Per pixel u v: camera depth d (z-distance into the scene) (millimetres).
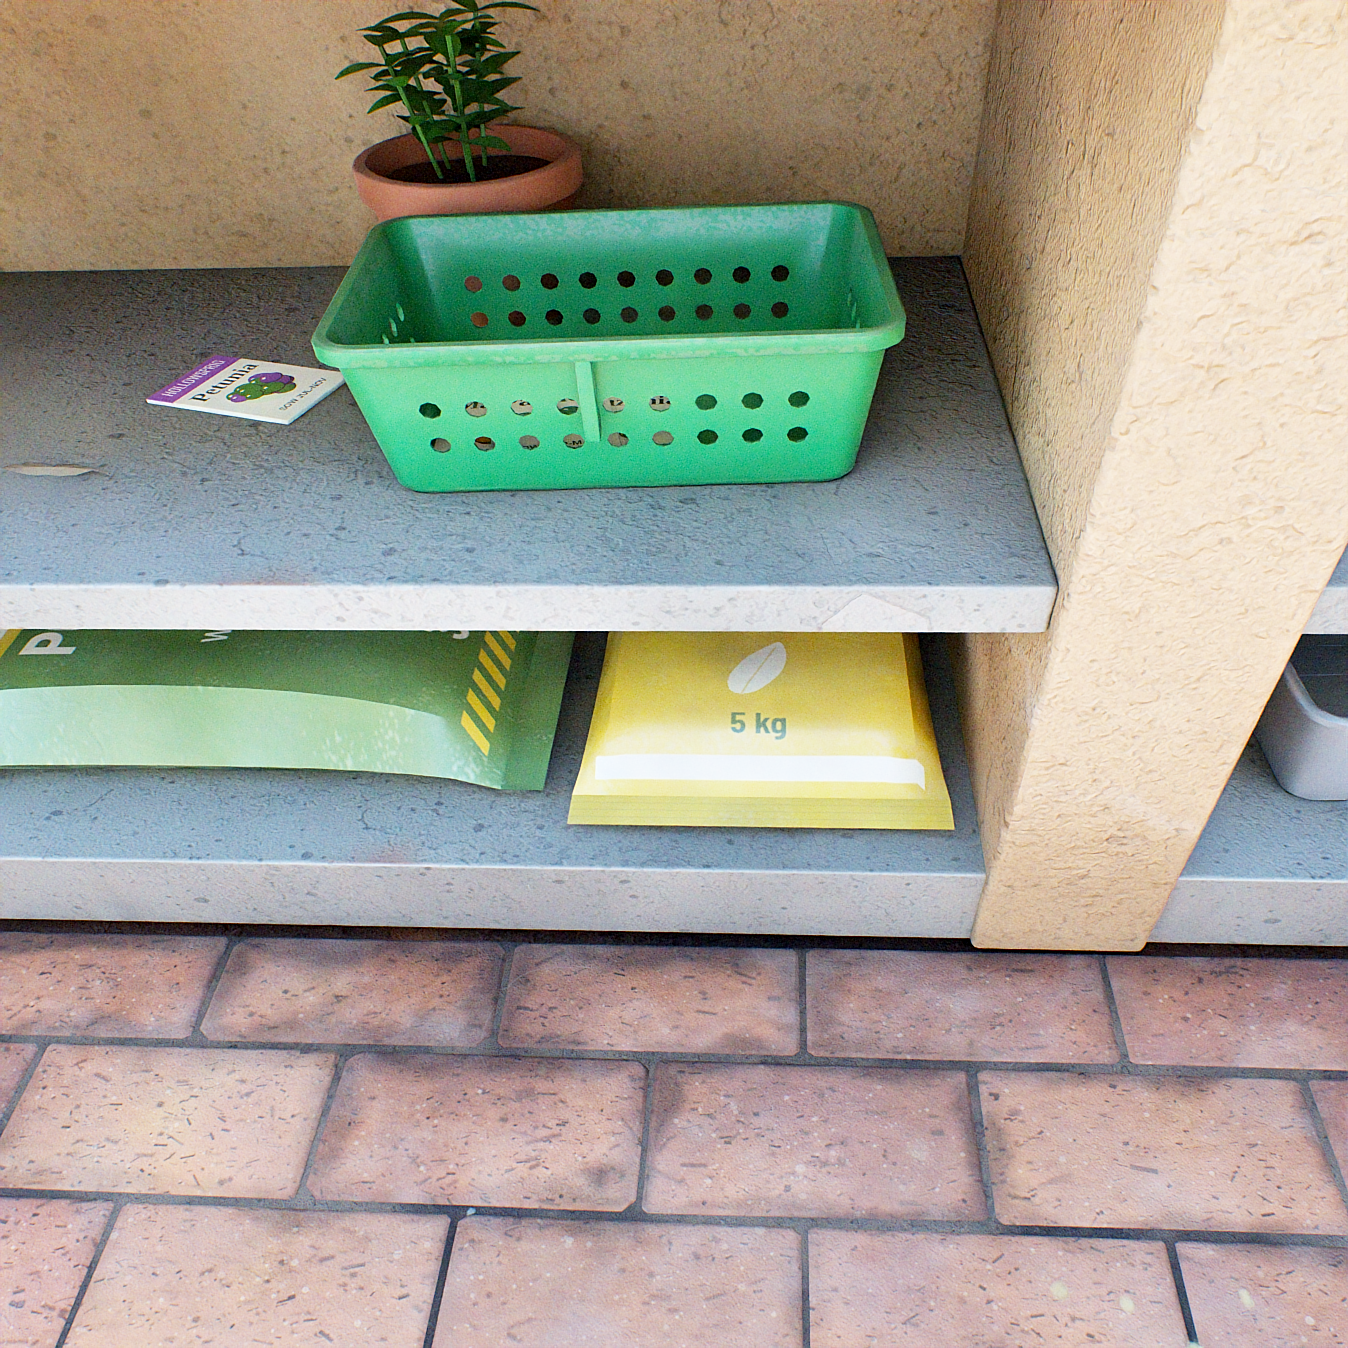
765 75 857
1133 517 561
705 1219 744
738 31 835
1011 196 754
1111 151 531
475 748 869
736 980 874
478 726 882
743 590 630
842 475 698
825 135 888
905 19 824
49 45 864
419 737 861
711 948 897
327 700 853
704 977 877
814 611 639
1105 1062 814
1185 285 469
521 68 861
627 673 888
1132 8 501
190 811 897
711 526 672
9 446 773
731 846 851
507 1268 723
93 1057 845
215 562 663
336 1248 736
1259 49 402
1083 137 579
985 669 833
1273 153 428
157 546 677
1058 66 632
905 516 672
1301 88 411
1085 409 572
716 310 794
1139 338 491
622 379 633
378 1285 719
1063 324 616
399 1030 852
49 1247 743
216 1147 789
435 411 781
